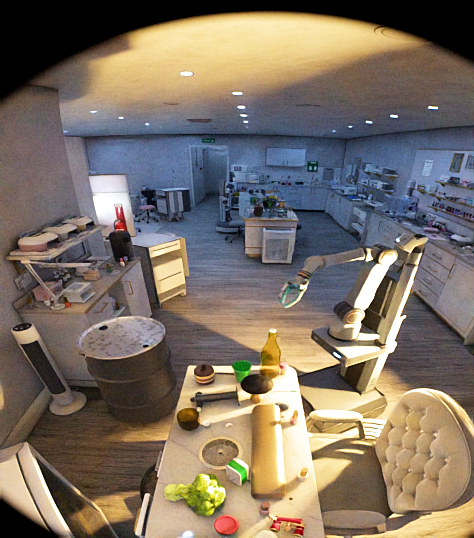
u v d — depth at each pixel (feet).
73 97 7.365
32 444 5.556
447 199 12.089
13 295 5.648
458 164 11.671
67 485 3.593
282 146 27.198
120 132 22.696
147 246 9.528
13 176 5.347
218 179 39.363
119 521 4.326
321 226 23.863
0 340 5.285
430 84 5.440
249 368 4.441
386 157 18.784
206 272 14.313
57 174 6.784
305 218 26.536
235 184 19.556
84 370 6.822
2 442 5.033
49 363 5.774
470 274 9.007
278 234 14.657
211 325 10.043
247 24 3.005
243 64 4.983
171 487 2.791
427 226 13.371
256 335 9.580
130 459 5.485
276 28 3.147
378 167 20.132
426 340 9.579
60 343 6.293
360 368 6.148
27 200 5.861
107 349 5.361
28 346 5.324
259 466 3.041
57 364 6.690
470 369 8.251
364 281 4.674
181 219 24.792
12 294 5.619
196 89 7.280
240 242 19.085
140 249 9.710
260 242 15.949
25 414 5.791
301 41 3.648
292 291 12.661
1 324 5.322
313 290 12.813
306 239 20.193
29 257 5.401
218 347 8.945
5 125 4.781
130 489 4.908
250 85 6.799
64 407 6.452
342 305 5.067
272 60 4.694
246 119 14.437
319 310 11.214
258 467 3.031
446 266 10.237
